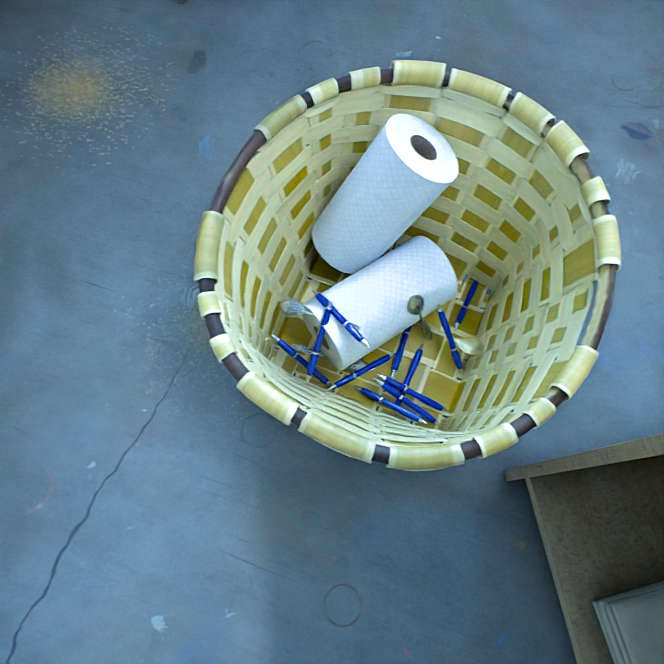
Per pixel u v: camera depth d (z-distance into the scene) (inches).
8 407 33.92
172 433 33.59
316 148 30.34
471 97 27.81
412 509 32.37
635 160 40.98
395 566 31.32
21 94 41.90
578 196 26.93
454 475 33.07
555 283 28.11
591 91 43.08
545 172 28.32
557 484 29.25
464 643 30.08
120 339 35.53
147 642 29.81
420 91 28.53
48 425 33.60
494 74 43.46
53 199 38.89
